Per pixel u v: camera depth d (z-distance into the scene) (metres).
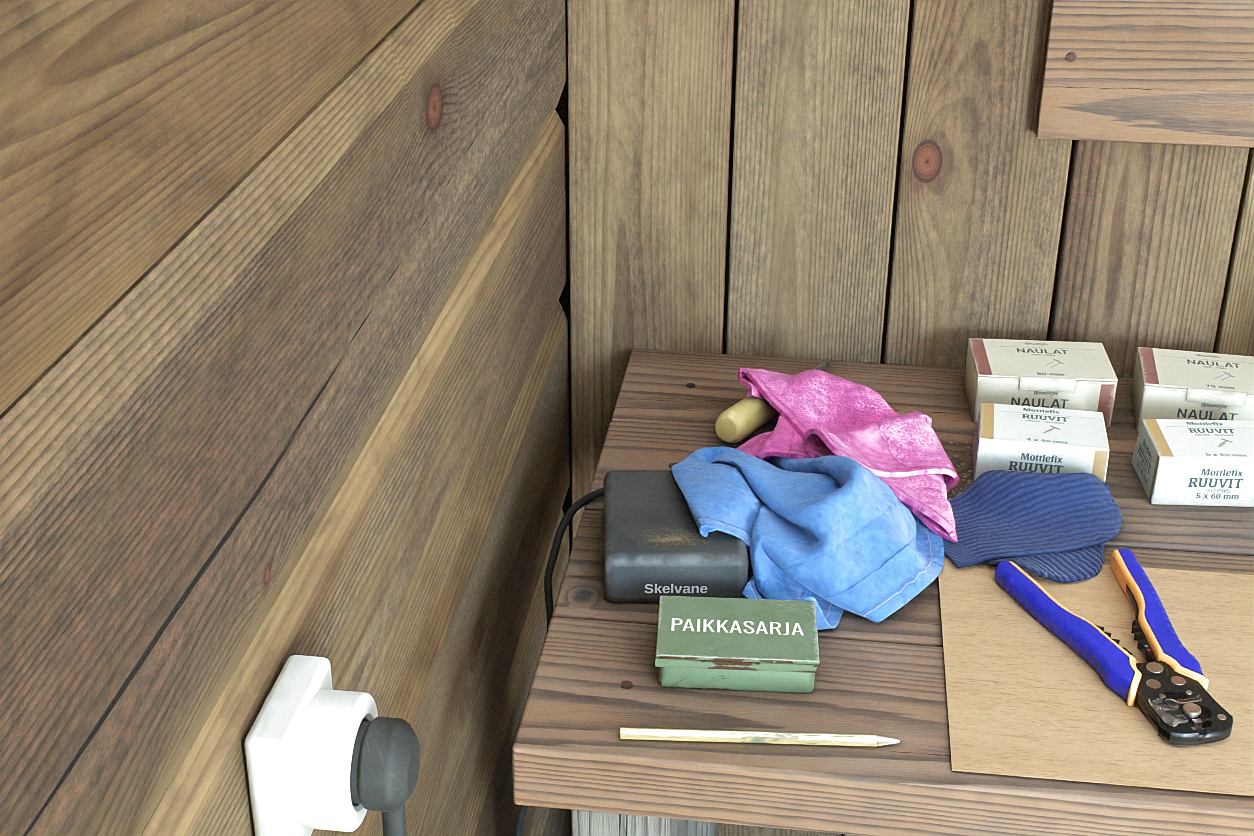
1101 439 1.332
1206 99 1.397
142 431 0.597
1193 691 1.081
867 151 1.475
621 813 1.059
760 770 1.031
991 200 1.481
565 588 1.211
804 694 1.099
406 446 0.994
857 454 1.333
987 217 1.488
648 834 1.115
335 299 0.822
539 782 1.056
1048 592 1.207
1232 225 1.464
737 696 1.096
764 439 1.391
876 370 1.543
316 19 0.765
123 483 0.583
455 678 1.176
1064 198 1.473
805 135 1.476
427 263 1.008
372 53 0.893
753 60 1.451
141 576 0.604
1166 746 1.050
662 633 1.111
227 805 0.716
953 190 1.481
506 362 1.300
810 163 1.486
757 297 1.550
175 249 0.640
